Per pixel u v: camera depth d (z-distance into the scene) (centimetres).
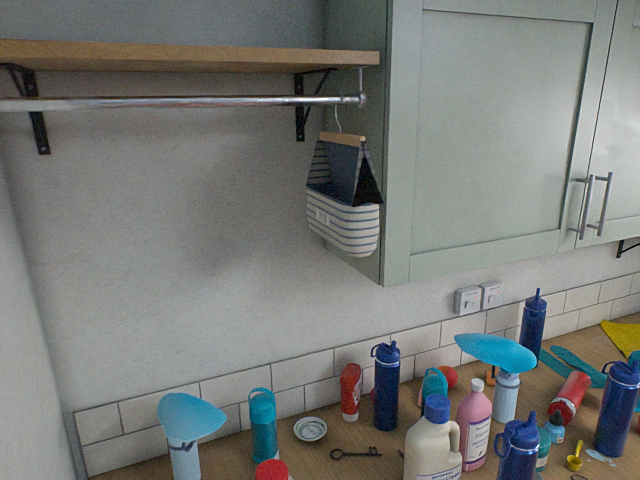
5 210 85.0
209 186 106.6
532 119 102.2
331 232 89.5
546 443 112.6
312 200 96.4
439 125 92.3
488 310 157.8
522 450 91.6
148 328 110.4
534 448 91.9
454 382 144.8
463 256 104.5
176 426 97.1
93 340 105.8
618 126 114.7
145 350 111.7
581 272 174.6
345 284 130.7
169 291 109.9
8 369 72.9
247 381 125.4
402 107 86.7
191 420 97.2
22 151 89.5
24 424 76.8
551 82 101.4
